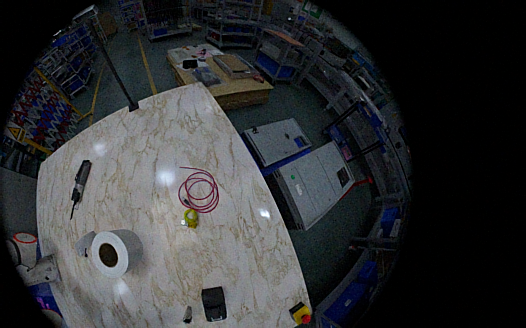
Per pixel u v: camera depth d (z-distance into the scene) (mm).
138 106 563
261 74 1892
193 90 610
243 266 384
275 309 324
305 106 1691
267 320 309
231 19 1532
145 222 421
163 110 564
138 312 314
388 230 684
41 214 392
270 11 2923
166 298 343
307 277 975
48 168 473
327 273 963
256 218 432
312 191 665
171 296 346
